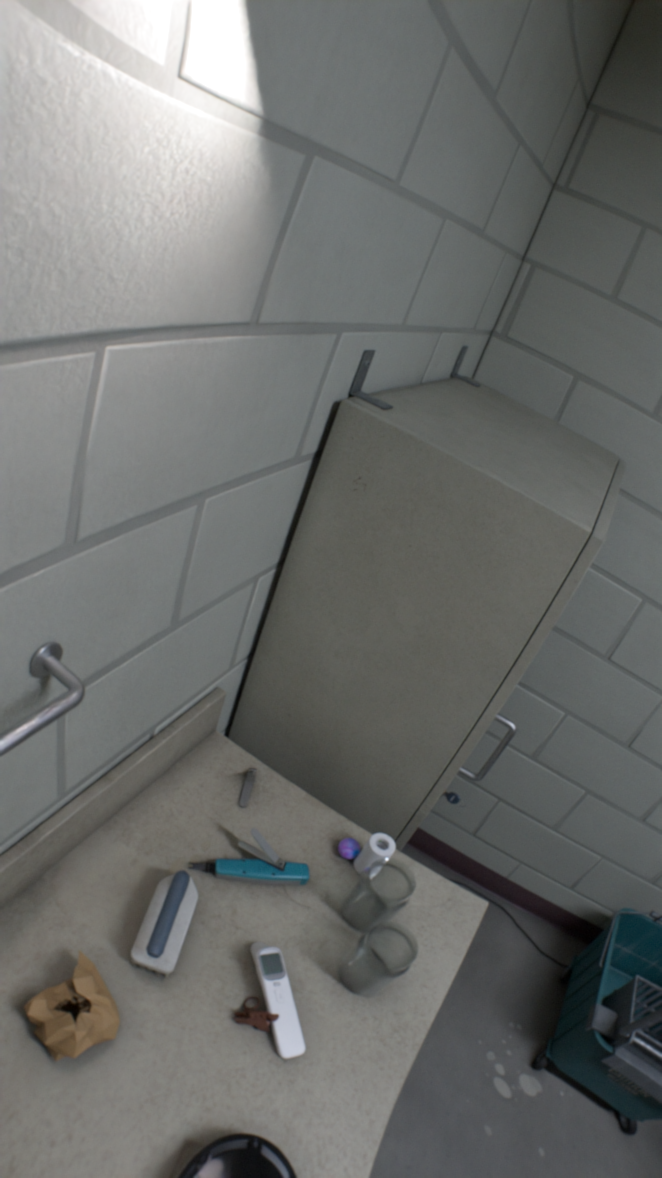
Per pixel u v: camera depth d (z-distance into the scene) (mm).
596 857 1813
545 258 1300
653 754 1611
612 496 989
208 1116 583
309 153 516
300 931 839
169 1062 614
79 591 595
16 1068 562
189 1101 588
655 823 1678
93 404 480
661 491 1378
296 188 535
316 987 767
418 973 833
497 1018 1616
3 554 470
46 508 493
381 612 971
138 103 337
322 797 1180
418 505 882
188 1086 600
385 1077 677
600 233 1221
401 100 575
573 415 1412
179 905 731
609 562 1497
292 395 775
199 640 918
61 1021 575
